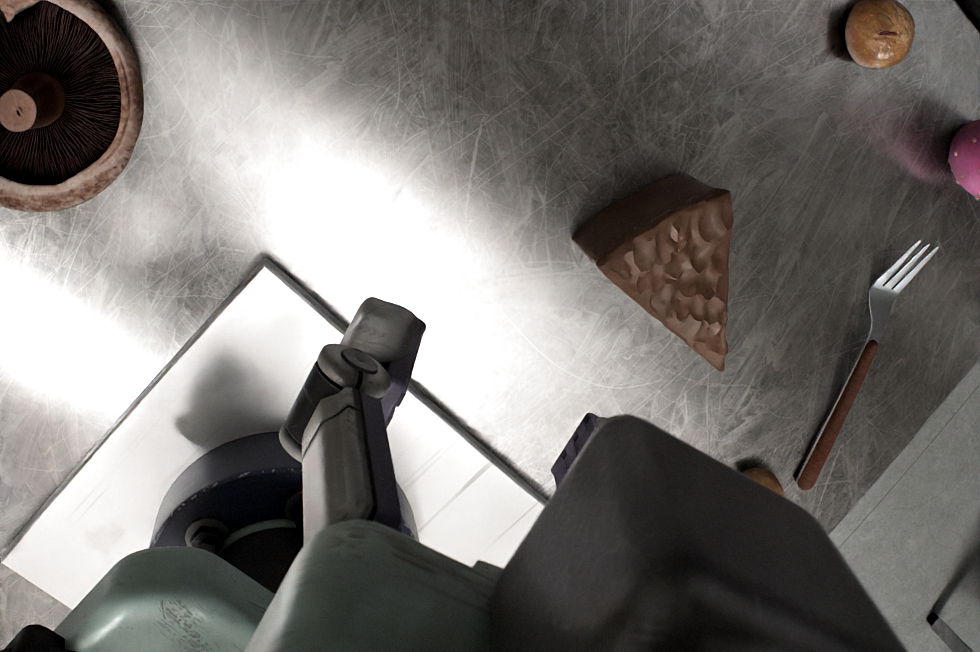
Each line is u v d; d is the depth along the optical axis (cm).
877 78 51.9
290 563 44.9
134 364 49.2
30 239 45.2
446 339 52.7
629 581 5.0
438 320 52.1
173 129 44.7
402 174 48.3
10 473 50.1
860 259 56.7
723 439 59.9
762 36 49.4
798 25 49.5
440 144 48.1
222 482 46.6
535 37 46.8
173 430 49.6
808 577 5.6
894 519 191.1
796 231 54.8
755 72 50.1
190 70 43.7
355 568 6.8
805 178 53.5
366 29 44.9
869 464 63.9
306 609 6.3
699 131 50.9
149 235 46.6
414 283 50.9
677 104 50.0
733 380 58.2
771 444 61.0
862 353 58.2
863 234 56.0
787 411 60.2
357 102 46.2
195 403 49.3
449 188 49.2
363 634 6.1
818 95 51.5
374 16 44.7
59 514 50.1
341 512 9.7
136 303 47.9
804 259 55.7
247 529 47.6
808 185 53.7
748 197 53.2
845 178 54.1
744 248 54.5
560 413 56.3
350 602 6.4
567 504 6.6
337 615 6.2
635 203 49.5
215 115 44.9
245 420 50.3
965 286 59.5
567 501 6.7
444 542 56.5
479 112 47.8
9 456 49.6
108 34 38.7
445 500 55.3
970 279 59.3
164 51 43.1
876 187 54.8
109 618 32.6
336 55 45.1
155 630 33.1
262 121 45.6
